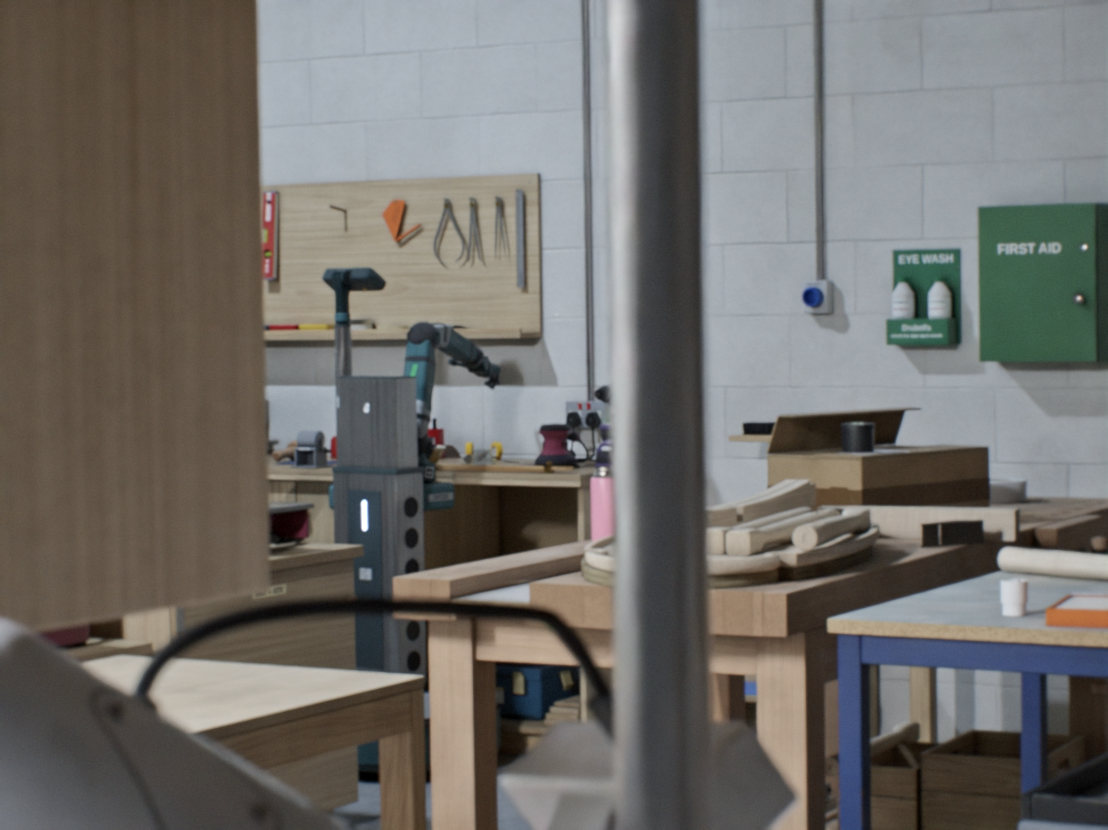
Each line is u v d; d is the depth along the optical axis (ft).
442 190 29.321
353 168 29.962
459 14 29.180
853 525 17.339
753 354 27.600
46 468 2.740
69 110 2.766
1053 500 22.019
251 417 3.046
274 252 30.328
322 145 30.157
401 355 29.756
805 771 15.829
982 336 25.829
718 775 2.042
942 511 18.669
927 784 20.686
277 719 12.559
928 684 25.526
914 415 26.743
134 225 2.860
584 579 16.360
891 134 26.730
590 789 2.147
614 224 1.772
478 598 16.519
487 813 17.058
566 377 28.717
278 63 30.408
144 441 2.878
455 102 29.256
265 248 30.373
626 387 1.766
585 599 16.056
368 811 24.212
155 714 1.925
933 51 26.468
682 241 1.757
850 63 26.915
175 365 2.924
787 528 16.950
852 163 26.954
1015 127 26.080
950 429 26.559
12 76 2.690
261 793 1.936
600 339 28.489
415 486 25.856
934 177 26.523
